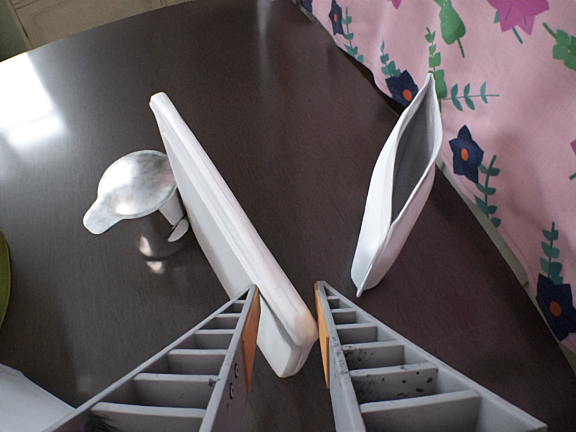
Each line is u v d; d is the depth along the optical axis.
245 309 0.144
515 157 0.320
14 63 0.580
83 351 0.308
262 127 0.461
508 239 0.366
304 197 0.403
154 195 0.301
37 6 1.128
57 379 0.292
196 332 0.122
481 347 0.311
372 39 0.493
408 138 0.389
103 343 0.314
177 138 0.204
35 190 0.411
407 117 0.293
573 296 0.282
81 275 0.351
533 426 0.058
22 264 0.355
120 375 0.298
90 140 0.455
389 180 0.254
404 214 0.249
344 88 0.505
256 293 0.167
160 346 0.315
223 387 0.086
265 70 0.528
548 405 0.275
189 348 0.118
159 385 0.091
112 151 0.443
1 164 0.437
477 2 0.291
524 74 0.269
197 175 0.193
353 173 0.421
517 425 0.062
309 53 0.553
